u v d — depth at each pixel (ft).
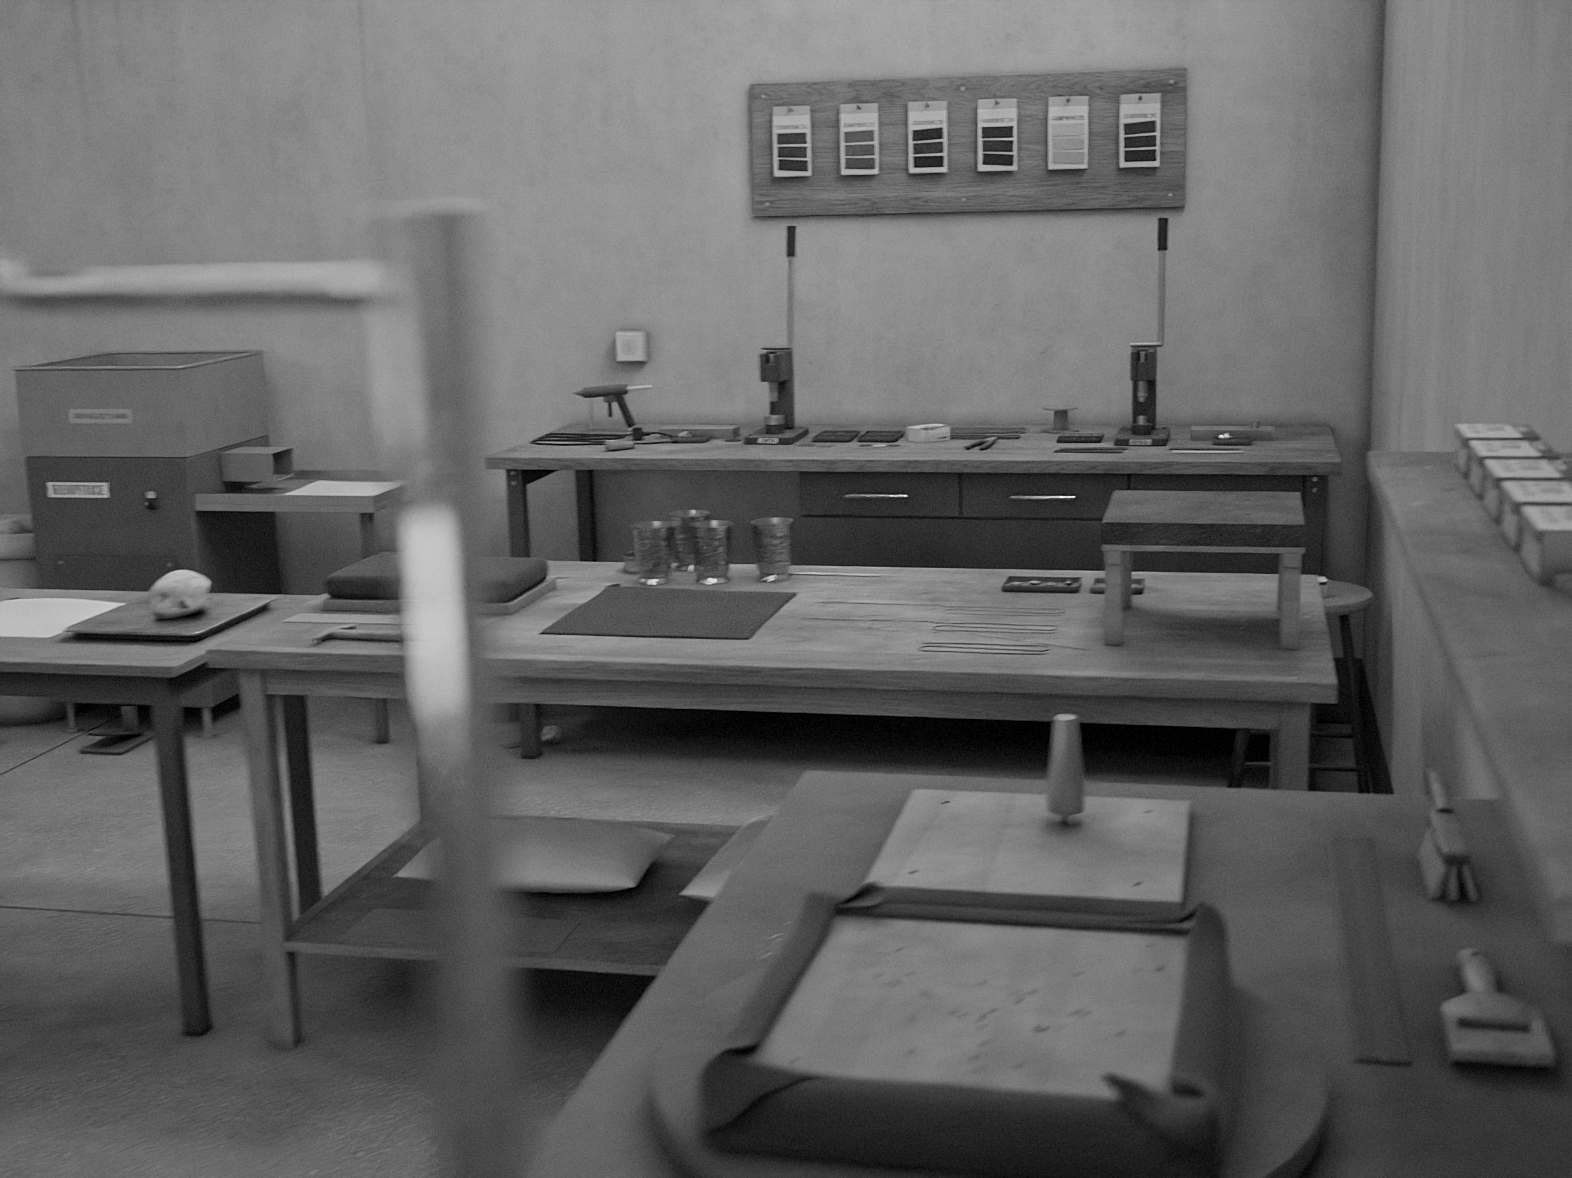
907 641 11.452
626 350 19.430
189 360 20.259
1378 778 16.230
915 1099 5.103
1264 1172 5.081
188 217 20.332
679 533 13.567
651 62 18.926
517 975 13.384
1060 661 10.895
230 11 19.760
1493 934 6.924
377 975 13.451
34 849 16.224
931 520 19.265
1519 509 5.307
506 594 12.422
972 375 18.876
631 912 12.516
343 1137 11.177
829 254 18.936
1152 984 5.815
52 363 19.481
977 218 18.553
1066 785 7.933
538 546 20.239
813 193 18.784
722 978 6.727
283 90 19.812
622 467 17.423
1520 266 8.560
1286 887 7.424
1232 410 18.404
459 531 1.602
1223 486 16.424
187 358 20.260
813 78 18.617
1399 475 6.673
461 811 1.647
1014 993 5.776
